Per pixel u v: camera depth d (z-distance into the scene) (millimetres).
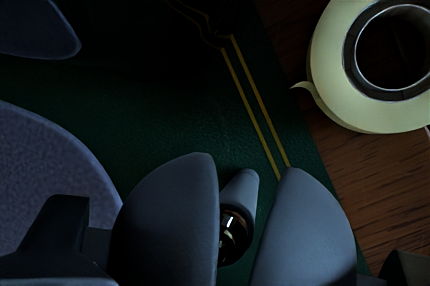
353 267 68
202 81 208
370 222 204
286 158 206
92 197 225
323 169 204
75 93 223
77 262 52
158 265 64
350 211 205
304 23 195
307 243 62
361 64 193
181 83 211
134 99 217
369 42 191
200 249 62
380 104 177
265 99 204
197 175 68
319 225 64
